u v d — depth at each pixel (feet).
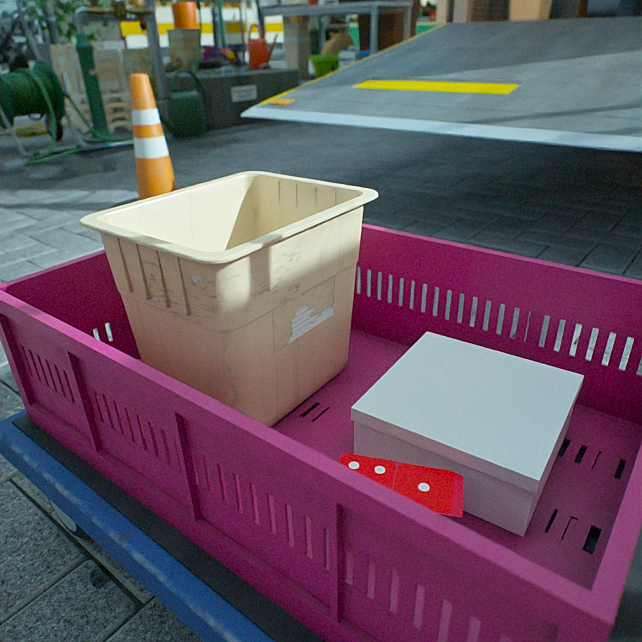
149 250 1.589
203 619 1.373
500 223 5.788
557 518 1.556
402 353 2.376
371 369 2.268
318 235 1.758
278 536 1.285
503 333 2.103
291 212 2.204
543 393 1.711
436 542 0.905
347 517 1.078
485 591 0.915
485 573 0.862
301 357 1.928
